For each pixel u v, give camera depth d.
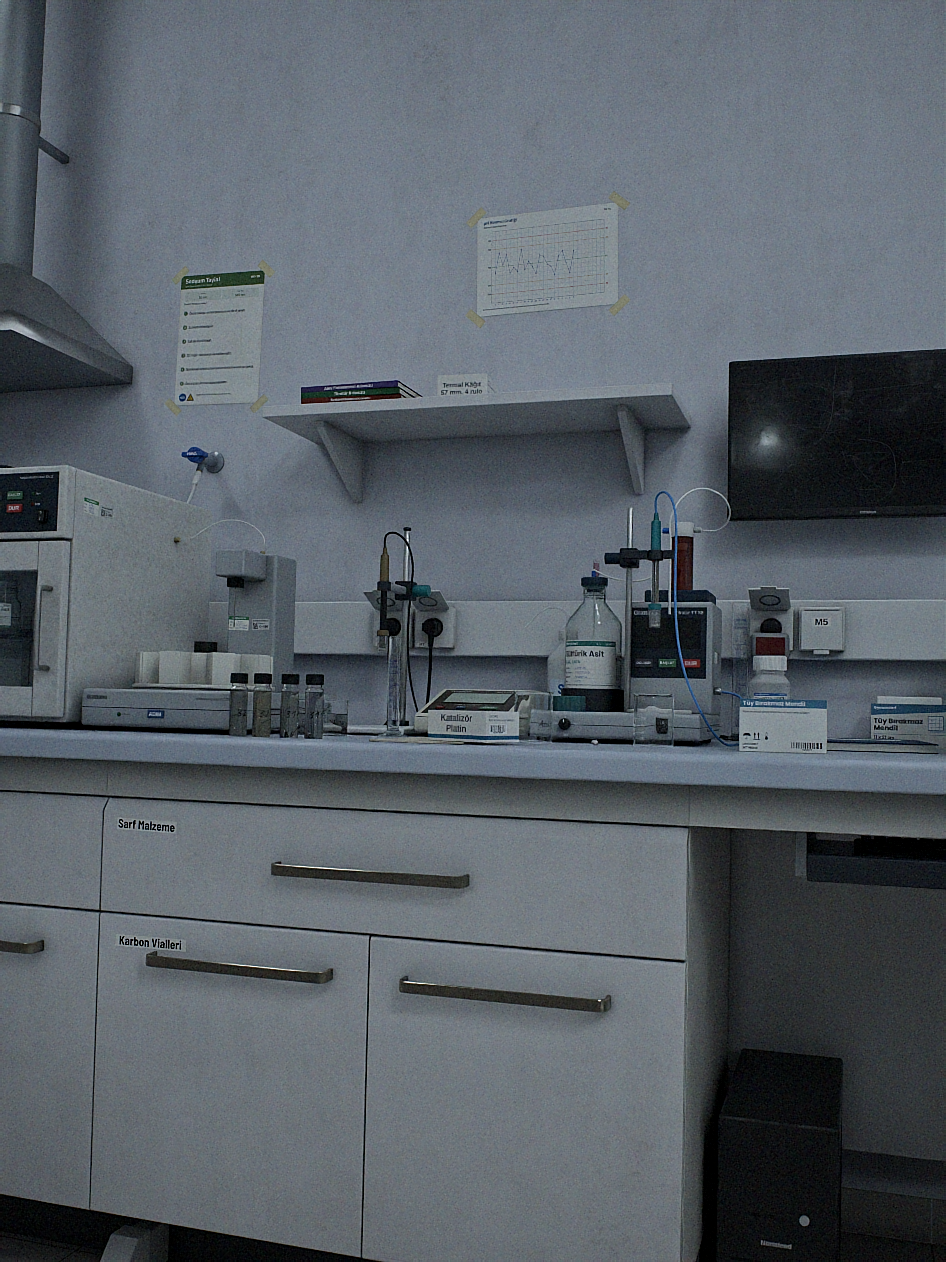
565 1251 1.619
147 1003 1.831
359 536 2.571
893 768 1.498
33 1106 1.881
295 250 2.657
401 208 2.586
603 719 1.930
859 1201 2.194
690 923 1.633
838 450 2.192
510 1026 1.660
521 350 2.486
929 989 2.040
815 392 2.211
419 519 2.532
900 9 2.297
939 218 2.254
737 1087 1.884
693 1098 1.679
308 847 1.766
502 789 1.691
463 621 2.437
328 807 1.782
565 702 1.989
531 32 2.521
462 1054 1.678
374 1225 1.702
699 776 1.568
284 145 2.681
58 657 1.995
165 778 1.853
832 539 2.279
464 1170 1.667
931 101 2.270
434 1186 1.679
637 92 2.444
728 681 2.321
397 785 1.739
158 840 1.841
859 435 2.183
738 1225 1.736
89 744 1.847
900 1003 2.052
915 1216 2.164
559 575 2.434
